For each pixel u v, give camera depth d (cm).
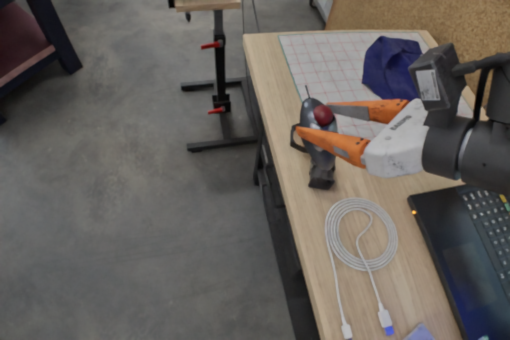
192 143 139.6
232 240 122.9
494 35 65.1
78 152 136.2
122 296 108.1
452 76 22.4
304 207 50.8
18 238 113.6
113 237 118.7
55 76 158.5
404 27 97.1
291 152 56.1
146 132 145.2
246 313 109.7
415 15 90.8
